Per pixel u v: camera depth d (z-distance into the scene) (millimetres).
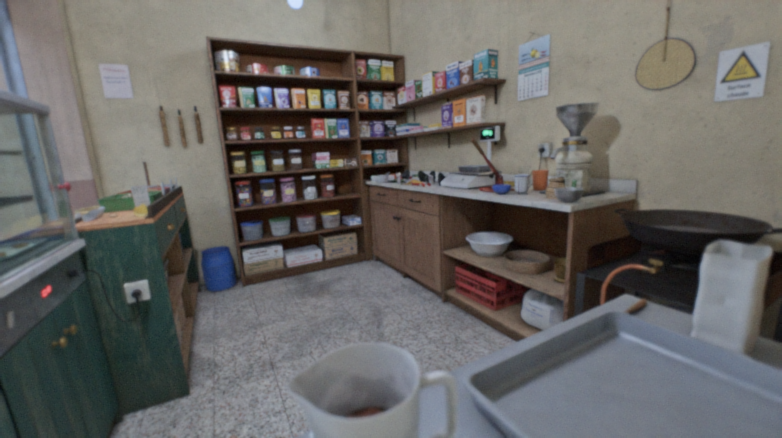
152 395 1577
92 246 1385
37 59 2304
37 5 2260
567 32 1919
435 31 2979
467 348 1940
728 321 495
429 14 3020
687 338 509
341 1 3382
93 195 2572
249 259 3077
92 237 1380
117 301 1456
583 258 1590
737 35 1301
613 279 1331
